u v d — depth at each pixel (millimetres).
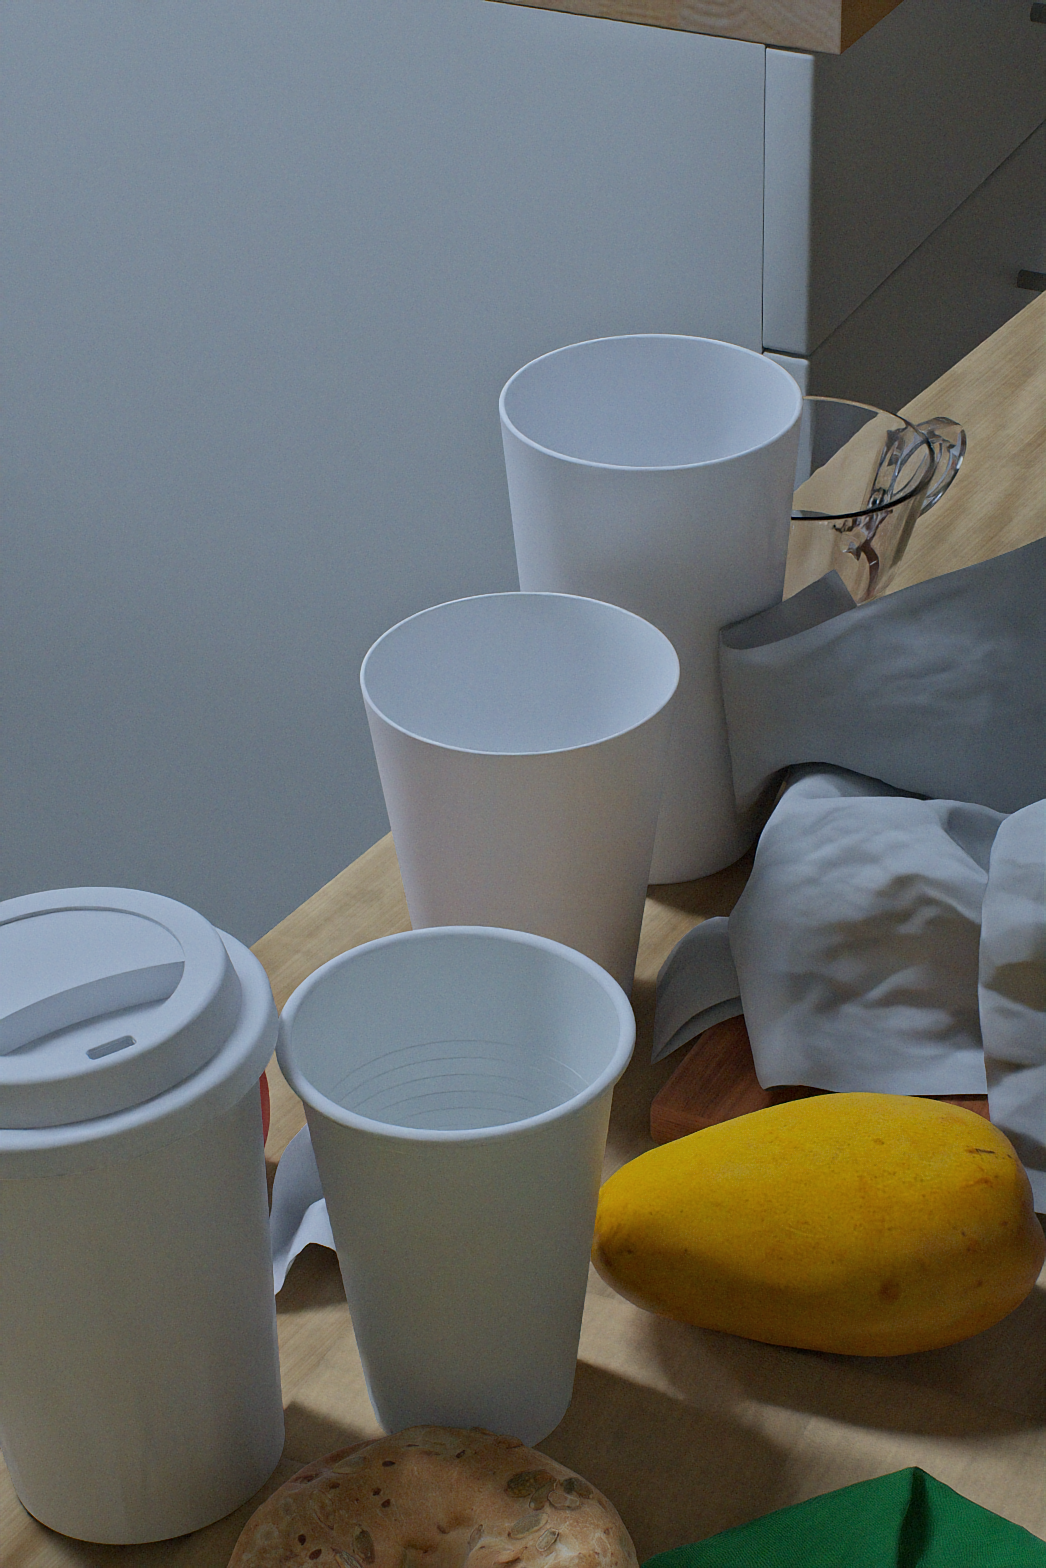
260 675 2017
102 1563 837
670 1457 856
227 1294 810
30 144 1905
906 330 1863
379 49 1773
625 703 989
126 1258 786
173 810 2102
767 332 1750
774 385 1035
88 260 1926
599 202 1758
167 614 2027
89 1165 763
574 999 841
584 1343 891
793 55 1668
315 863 2070
